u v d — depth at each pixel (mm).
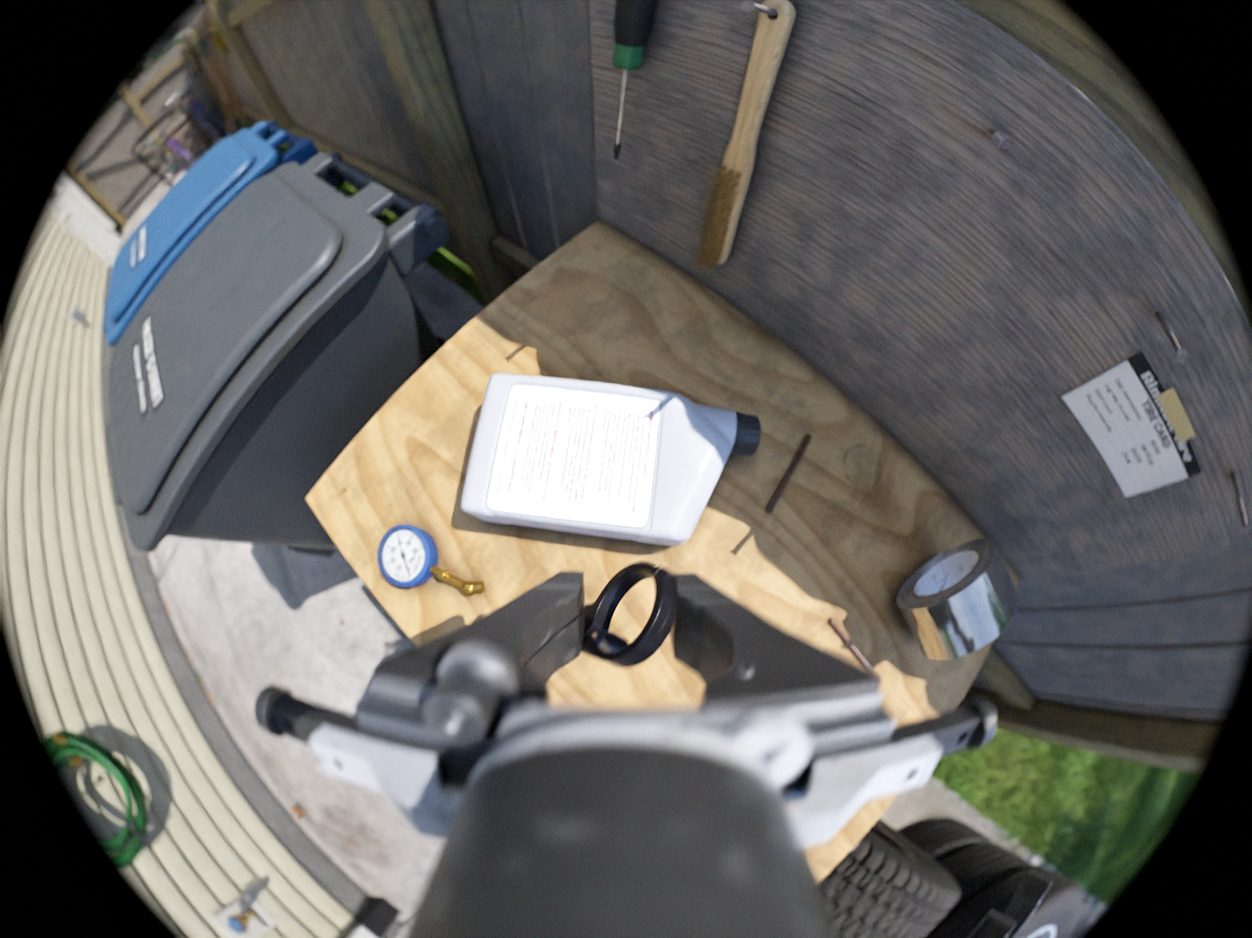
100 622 653
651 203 419
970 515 411
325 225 371
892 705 362
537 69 446
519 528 405
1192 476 125
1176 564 227
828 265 329
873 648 379
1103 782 866
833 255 316
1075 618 466
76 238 1018
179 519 341
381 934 682
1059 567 322
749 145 258
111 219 1726
